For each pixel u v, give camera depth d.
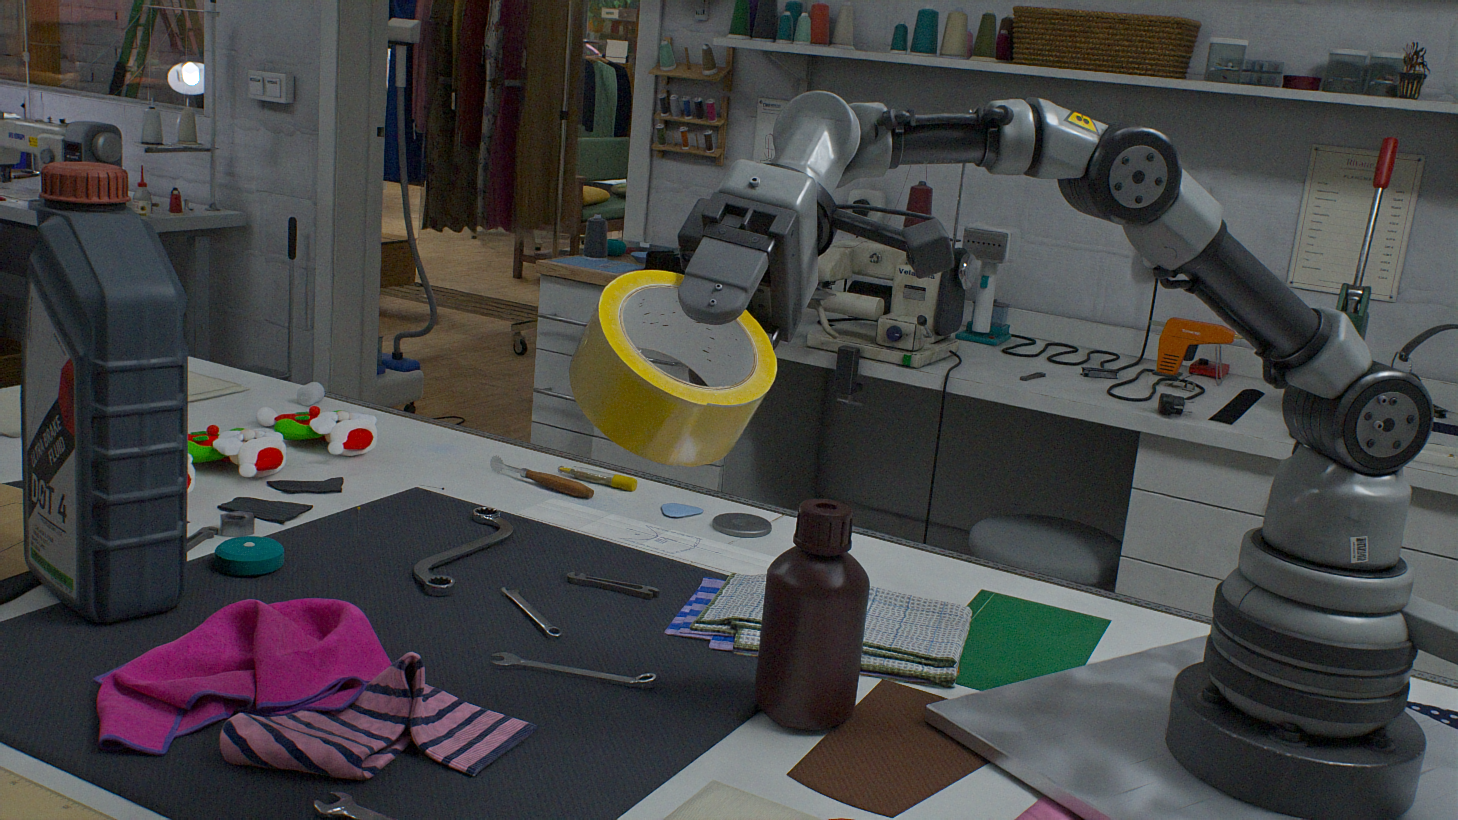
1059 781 1.043
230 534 1.410
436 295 6.859
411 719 1.027
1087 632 1.372
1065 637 1.355
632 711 1.122
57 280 1.158
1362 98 2.808
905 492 3.643
